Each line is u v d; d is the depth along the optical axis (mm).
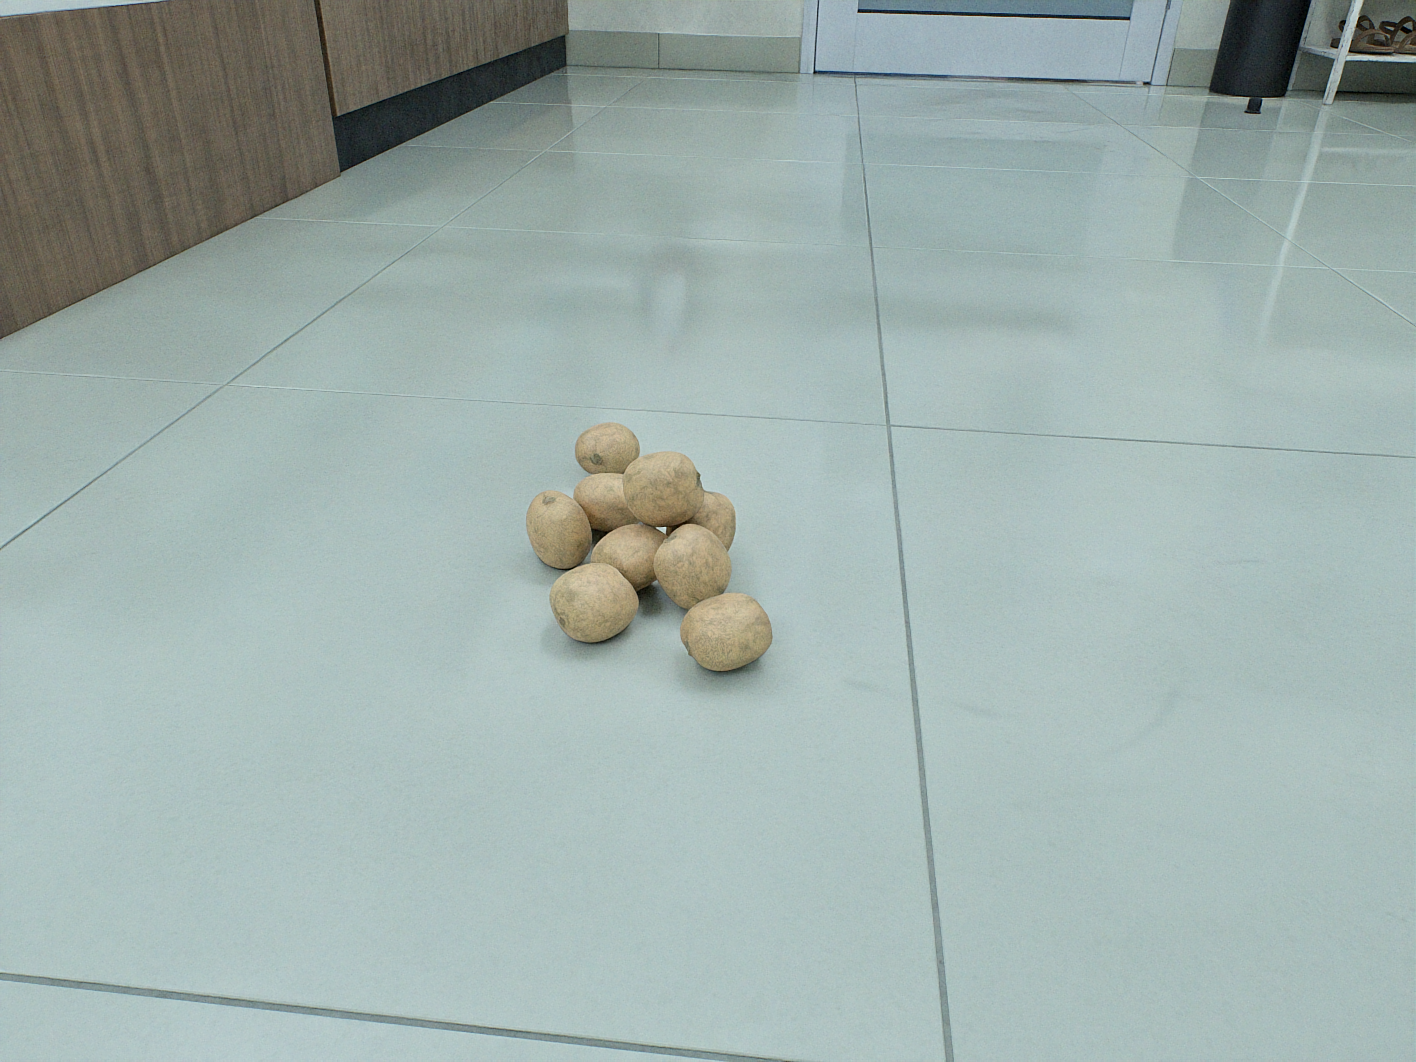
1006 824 496
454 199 1611
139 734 538
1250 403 957
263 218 1485
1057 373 1014
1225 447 873
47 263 1093
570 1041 396
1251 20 2812
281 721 549
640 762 528
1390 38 2835
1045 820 499
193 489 772
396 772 518
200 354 1013
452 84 2261
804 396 952
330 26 1670
